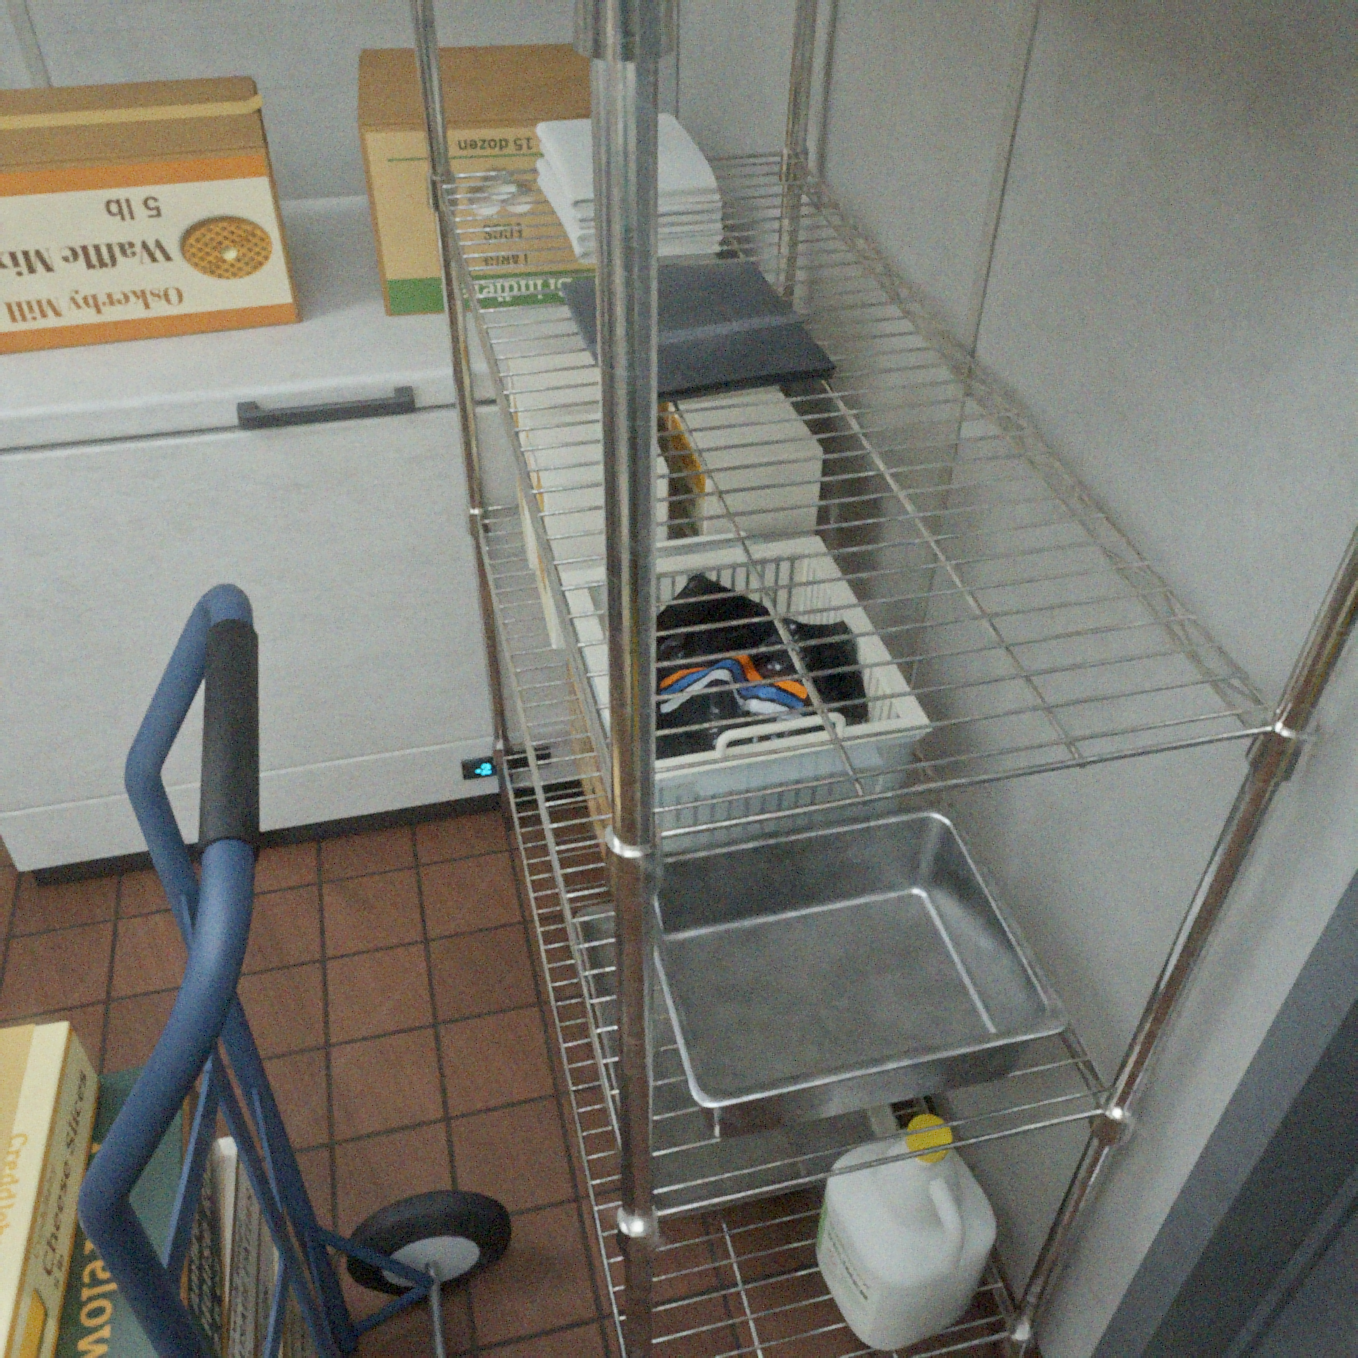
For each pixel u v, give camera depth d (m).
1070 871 1.236
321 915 2.096
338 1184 1.757
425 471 1.776
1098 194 1.023
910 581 1.521
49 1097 1.012
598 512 1.463
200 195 1.634
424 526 1.833
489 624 1.928
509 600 1.954
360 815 2.199
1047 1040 1.344
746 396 1.578
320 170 2.176
